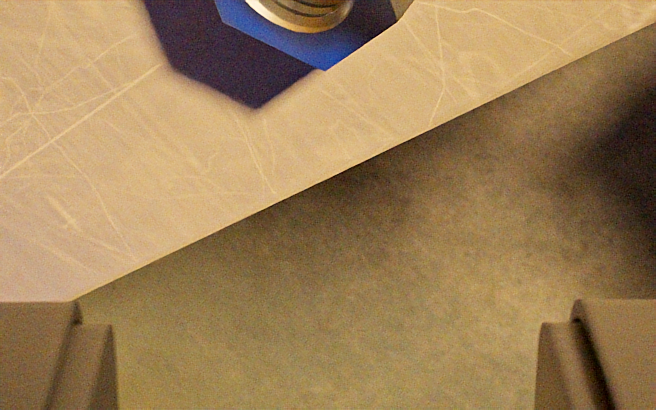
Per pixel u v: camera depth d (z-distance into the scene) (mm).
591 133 1456
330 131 267
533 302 1637
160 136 288
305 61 235
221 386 1996
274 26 234
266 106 270
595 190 1499
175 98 279
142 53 276
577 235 1547
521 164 1520
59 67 288
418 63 248
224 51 266
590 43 231
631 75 1393
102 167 301
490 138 1517
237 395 1992
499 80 243
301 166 276
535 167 1515
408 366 1799
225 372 1972
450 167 1566
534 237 1576
